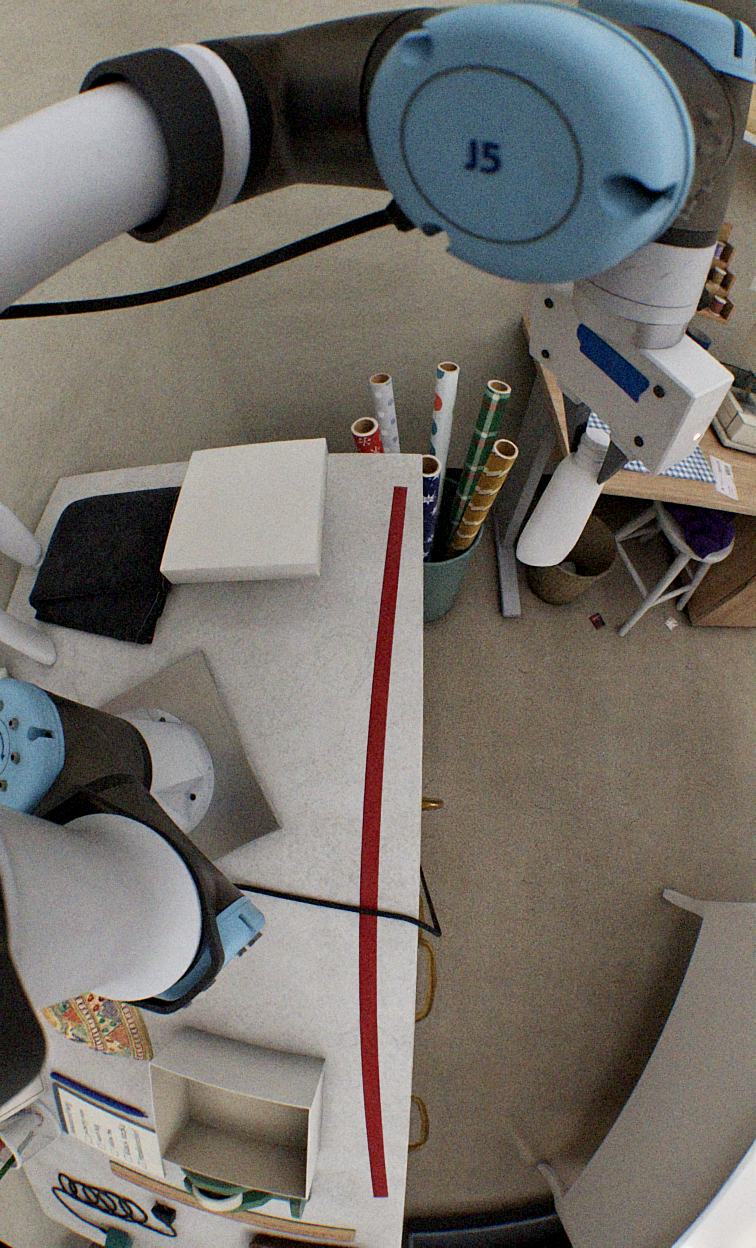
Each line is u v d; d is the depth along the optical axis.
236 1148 0.172
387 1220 0.137
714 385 0.143
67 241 0.059
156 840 0.156
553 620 1.396
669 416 0.165
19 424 0.435
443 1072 0.799
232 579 0.379
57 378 0.492
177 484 0.507
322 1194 0.159
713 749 1.195
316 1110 0.195
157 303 0.718
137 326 0.672
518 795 1.173
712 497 0.692
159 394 0.816
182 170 0.060
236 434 1.310
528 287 0.867
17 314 0.091
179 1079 0.210
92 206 0.056
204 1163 0.139
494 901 1.045
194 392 0.980
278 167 0.081
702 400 0.148
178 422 0.924
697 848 1.062
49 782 0.173
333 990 0.285
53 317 0.440
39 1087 0.168
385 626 0.426
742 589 1.071
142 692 0.388
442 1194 0.524
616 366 0.178
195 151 0.057
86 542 0.436
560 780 1.186
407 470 0.507
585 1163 0.543
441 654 1.352
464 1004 0.907
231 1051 0.234
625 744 1.222
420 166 0.055
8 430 0.416
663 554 1.506
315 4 0.231
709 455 0.741
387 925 0.313
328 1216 0.138
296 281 0.874
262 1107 0.217
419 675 0.407
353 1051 0.257
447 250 0.075
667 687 1.292
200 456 0.413
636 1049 0.773
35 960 0.051
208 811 0.344
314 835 0.347
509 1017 0.879
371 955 0.301
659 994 0.859
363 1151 0.196
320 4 0.232
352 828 0.350
